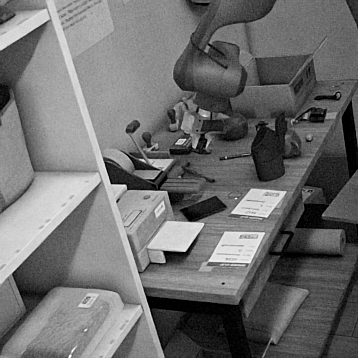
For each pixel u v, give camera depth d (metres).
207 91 1.869
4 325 1.754
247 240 1.839
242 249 1.810
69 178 1.581
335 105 2.419
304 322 2.570
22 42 1.480
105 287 1.762
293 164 2.133
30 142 1.615
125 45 2.412
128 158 2.089
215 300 1.695
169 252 1.873
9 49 1.503
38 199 1.526
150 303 1.917
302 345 2.472
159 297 1.803
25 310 1.816
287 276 2.819
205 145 2.052
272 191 2.022
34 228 1.421
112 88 2.349
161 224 1.899
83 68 2.208
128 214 1.846
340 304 2.632
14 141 1.505
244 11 1.726
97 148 1.564
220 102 1.965
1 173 1.480
